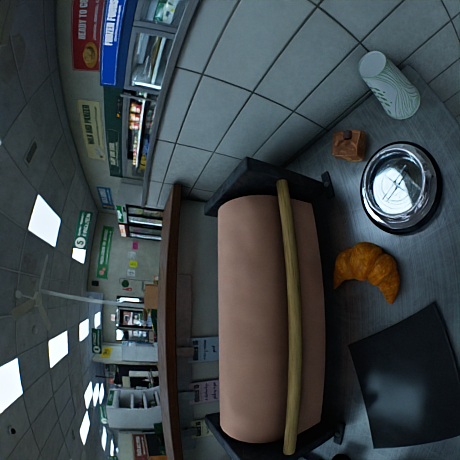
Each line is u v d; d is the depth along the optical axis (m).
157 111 0.354
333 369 0.278
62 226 3.355
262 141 0.460
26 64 1.042
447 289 0.142
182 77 0.295
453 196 0.151
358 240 0.305
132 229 6.706
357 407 0.196
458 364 0.085
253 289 0.310
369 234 0.286
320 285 0.328
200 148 0.484
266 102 0.350
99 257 6.026
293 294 0.274
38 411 1.207
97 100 2.433
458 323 0.111
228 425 0.237
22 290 1.790
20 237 1.806
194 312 0.596
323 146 0.408
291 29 0.205
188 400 0.463
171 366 0.423
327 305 0.341
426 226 0.190
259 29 0.211
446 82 0.182
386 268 0.214
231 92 0.331
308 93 0.319
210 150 0.493
